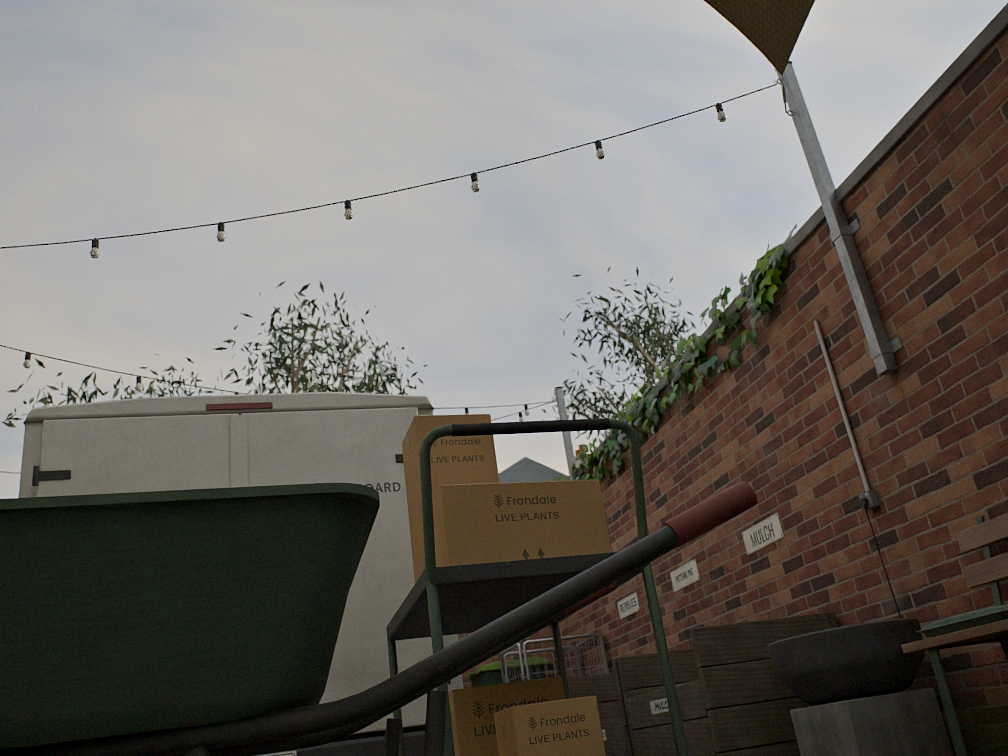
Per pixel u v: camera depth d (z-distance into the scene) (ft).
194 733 3.265
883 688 10.703
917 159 11.670
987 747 10.730
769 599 15.423
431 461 8.536
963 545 10.727
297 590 3.348
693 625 18.229
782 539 14.991
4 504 3.062
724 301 16.762
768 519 15.376
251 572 3.307
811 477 14.149
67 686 3.106
